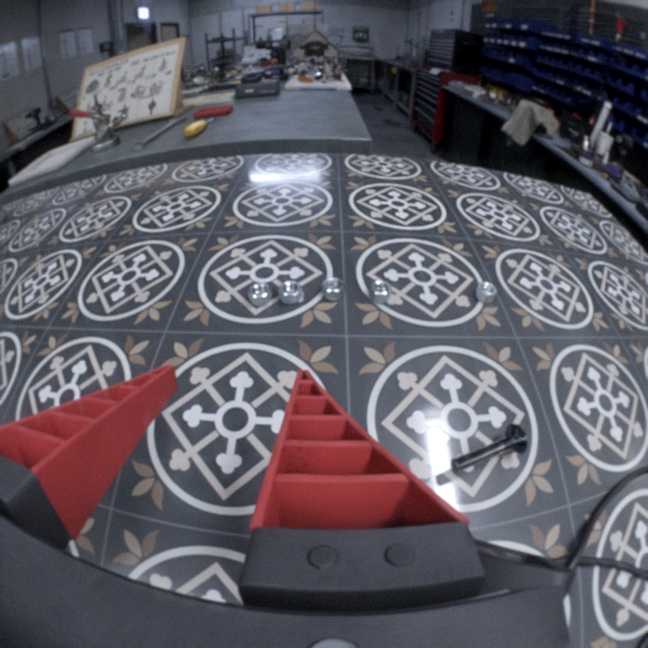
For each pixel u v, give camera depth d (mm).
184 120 828
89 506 66
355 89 6401
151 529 169
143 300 312
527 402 236
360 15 4994
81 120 841
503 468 201
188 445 213
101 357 261
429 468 205
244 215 423
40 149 2255
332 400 100
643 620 81
